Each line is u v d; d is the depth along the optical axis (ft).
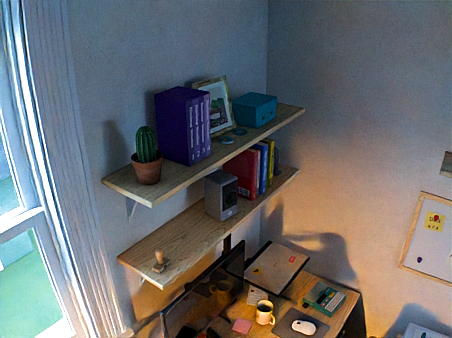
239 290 5.418
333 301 5.649
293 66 5.259
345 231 5.758
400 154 4.746
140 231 4.244
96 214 3.540
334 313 5.567
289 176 5.541
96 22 3.017
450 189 4.442
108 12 3.082
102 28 3.087
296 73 5.273
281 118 4.904
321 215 5.937
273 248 6.323
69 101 2.984
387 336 5.948
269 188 5.249
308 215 6.099
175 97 3.519
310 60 5.060
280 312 5.658
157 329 5.068
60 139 3.003
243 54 4.948
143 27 3.458
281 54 5.300
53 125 2.918
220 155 3.946
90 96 3.205
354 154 5.187
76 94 3.000
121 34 3.275
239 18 4.650
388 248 5.368
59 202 3.147
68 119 3.016
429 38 3.936
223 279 4.887
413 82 4.281
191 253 4.058
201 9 4.035
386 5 4.108
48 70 2.726
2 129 2.956
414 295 5.335
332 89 5.026
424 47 4.021
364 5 4.283
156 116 3.727
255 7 4.868
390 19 4.151
